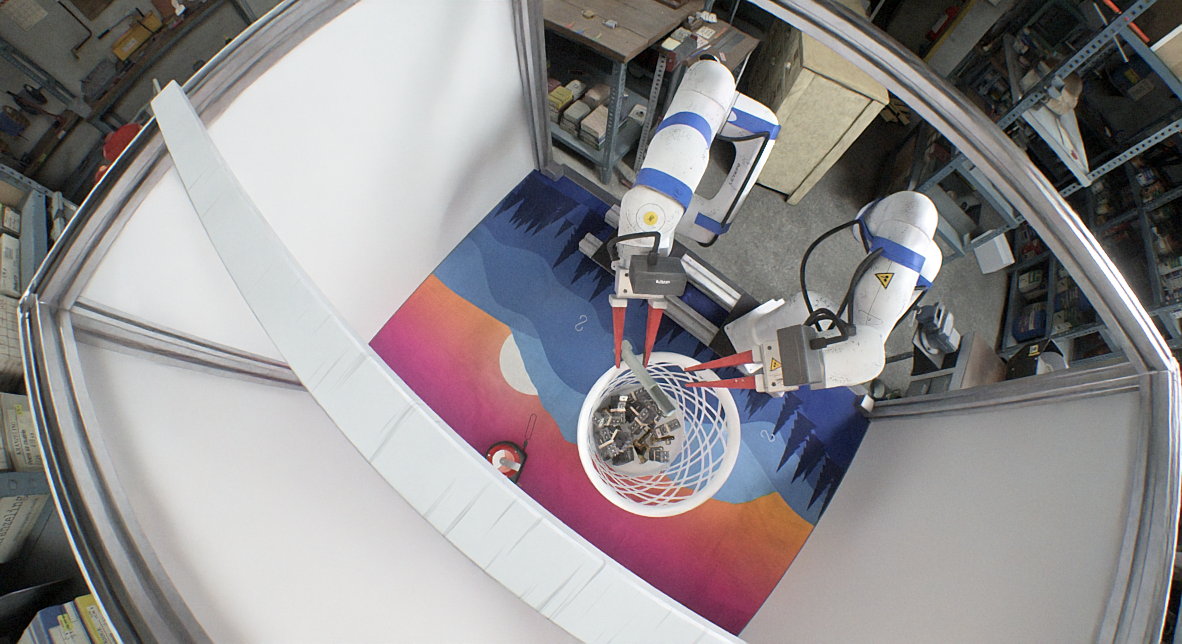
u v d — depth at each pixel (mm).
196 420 352
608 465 797
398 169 640
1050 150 2288
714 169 2148
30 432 229
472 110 700
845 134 1482
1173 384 174
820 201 2114
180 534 213
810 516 788
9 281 305
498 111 768
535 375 890
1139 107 1385
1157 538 124
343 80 431
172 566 180
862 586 516
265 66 298
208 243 386
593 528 783
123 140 1086
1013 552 293
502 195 1021
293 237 522
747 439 851
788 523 784
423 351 899
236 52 262
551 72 2162
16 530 186
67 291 202
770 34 1945
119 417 234
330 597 311
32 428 235
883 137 2347
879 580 492
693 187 474
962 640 272
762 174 1970
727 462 593
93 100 1370
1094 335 1263
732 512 796
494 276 964
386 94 509
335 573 352
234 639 175
